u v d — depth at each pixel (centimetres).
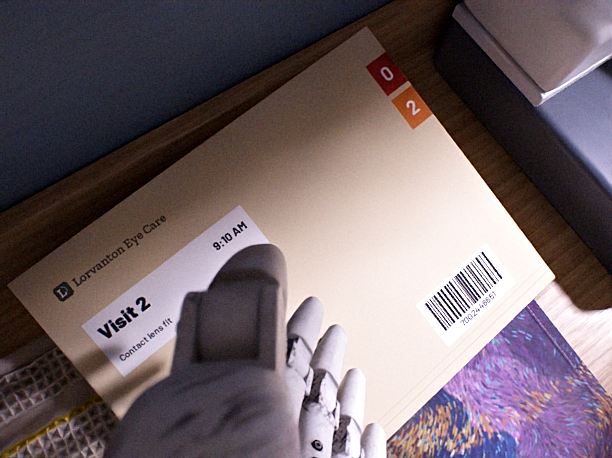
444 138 30.8
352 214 29.2
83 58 20.6
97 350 25.8
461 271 30.4
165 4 20.7
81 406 29.3
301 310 16.3
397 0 31.7
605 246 31.8
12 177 24.6
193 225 27.3
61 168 26.4
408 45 36.4
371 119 30.0
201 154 27.7
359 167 29.6
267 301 5.9
